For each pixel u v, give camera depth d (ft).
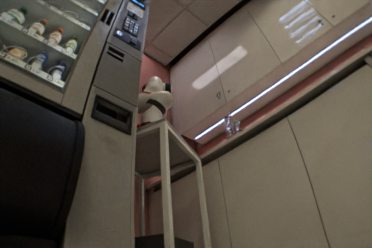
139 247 2.536
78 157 1.389
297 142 3.356
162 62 9.435
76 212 1.438
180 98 8.075
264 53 5.901
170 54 9.164
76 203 1.476
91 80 2.192
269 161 3.616
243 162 4.000
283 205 3.115
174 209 4.791
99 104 2.314
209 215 4.059
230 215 3.735
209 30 8.824
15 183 1.086
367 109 2.632
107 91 2.277
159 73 8.979
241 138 4.279
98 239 1.441
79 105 1.937
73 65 2.104
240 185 3.849
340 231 2.344
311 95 3.501
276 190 3.310
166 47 8.882
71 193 1.287
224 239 3.599
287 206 3.059
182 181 4.963
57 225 1.255
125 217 1.708
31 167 1.156
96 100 2.096
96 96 2.124
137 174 4.245
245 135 4.215
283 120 3.706
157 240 2.505
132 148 2.143
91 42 2.455
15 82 1.531
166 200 2.518
